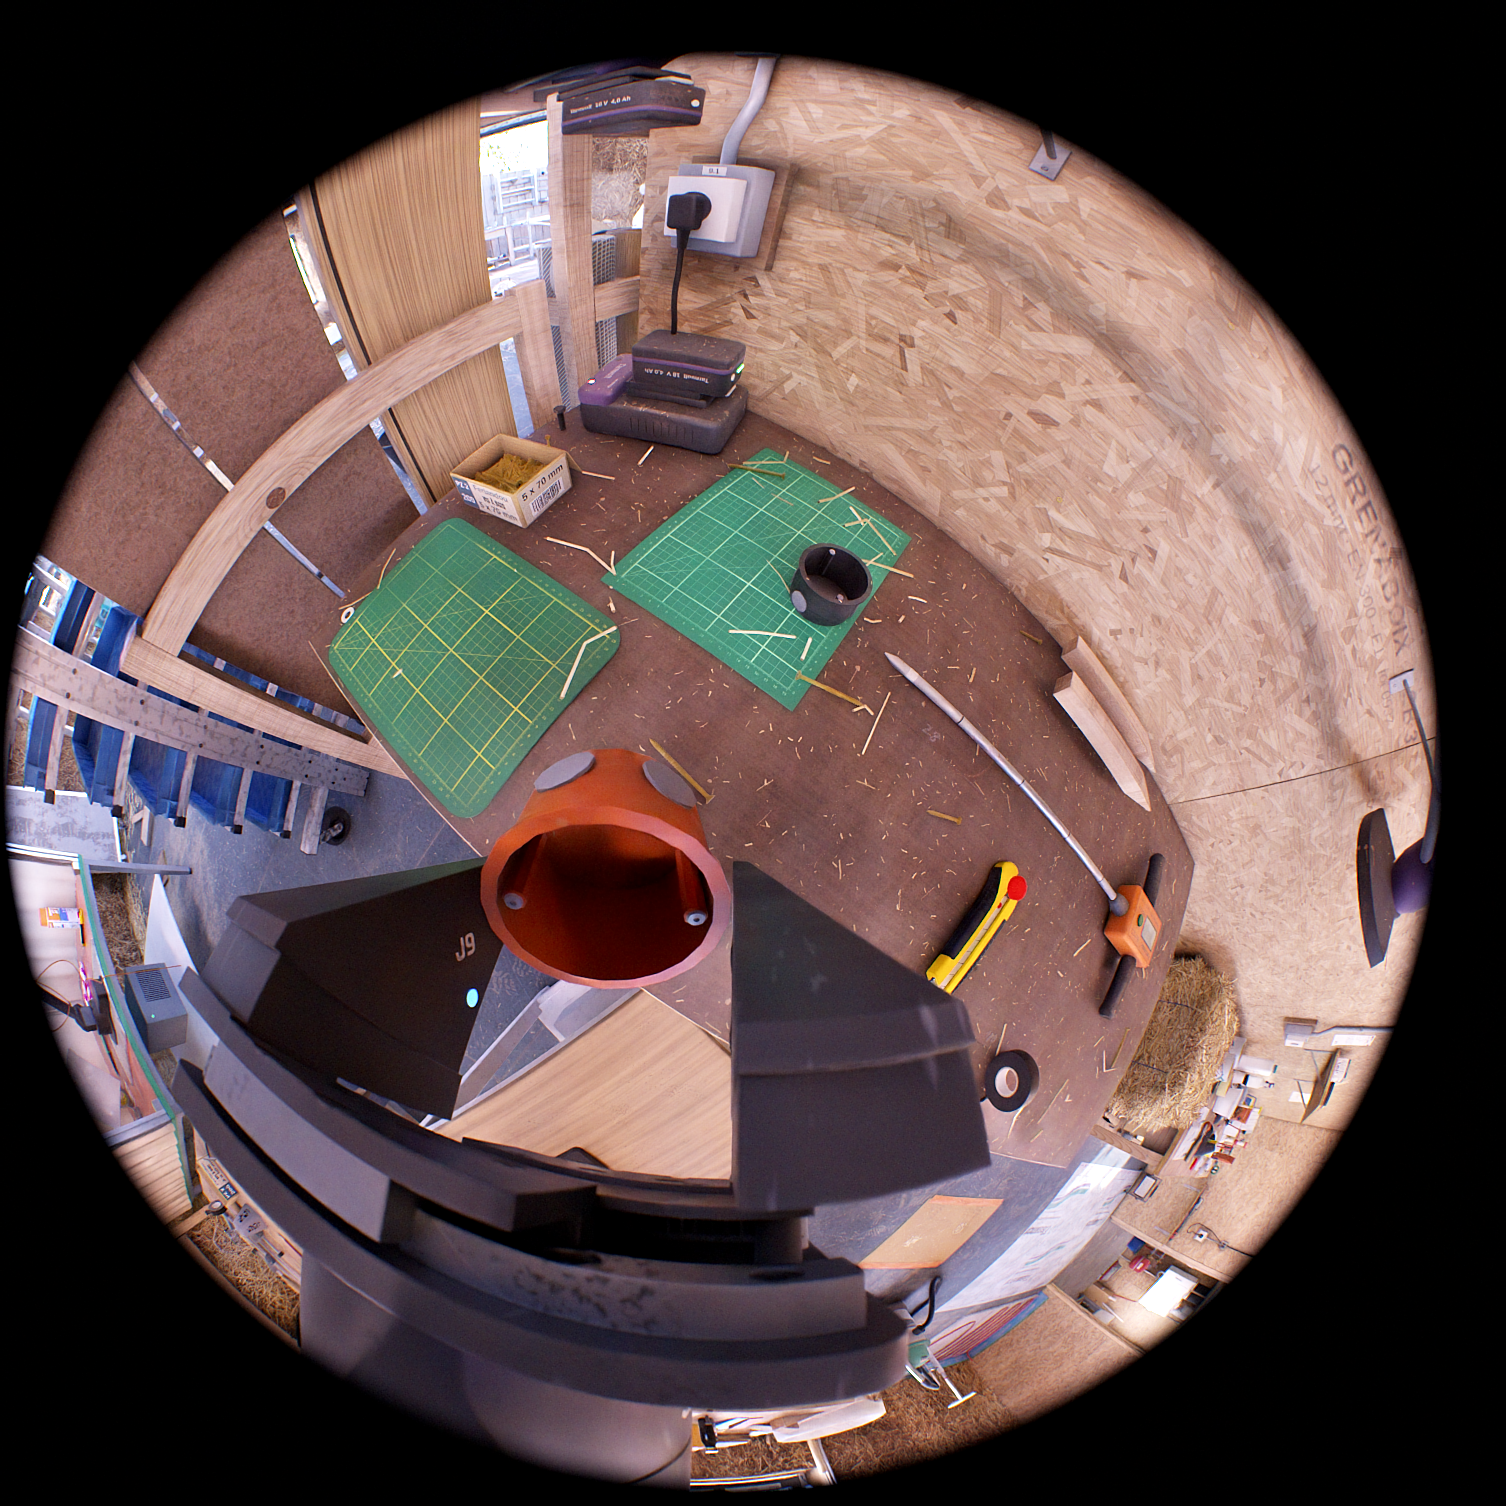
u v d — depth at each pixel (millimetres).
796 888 320
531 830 90
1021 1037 318
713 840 319
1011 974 330
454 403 311
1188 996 478
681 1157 294
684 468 389
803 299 241
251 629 254
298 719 375
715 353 279
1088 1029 330
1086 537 289
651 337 277
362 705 292
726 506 381
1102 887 345
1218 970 463
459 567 330
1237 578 149
